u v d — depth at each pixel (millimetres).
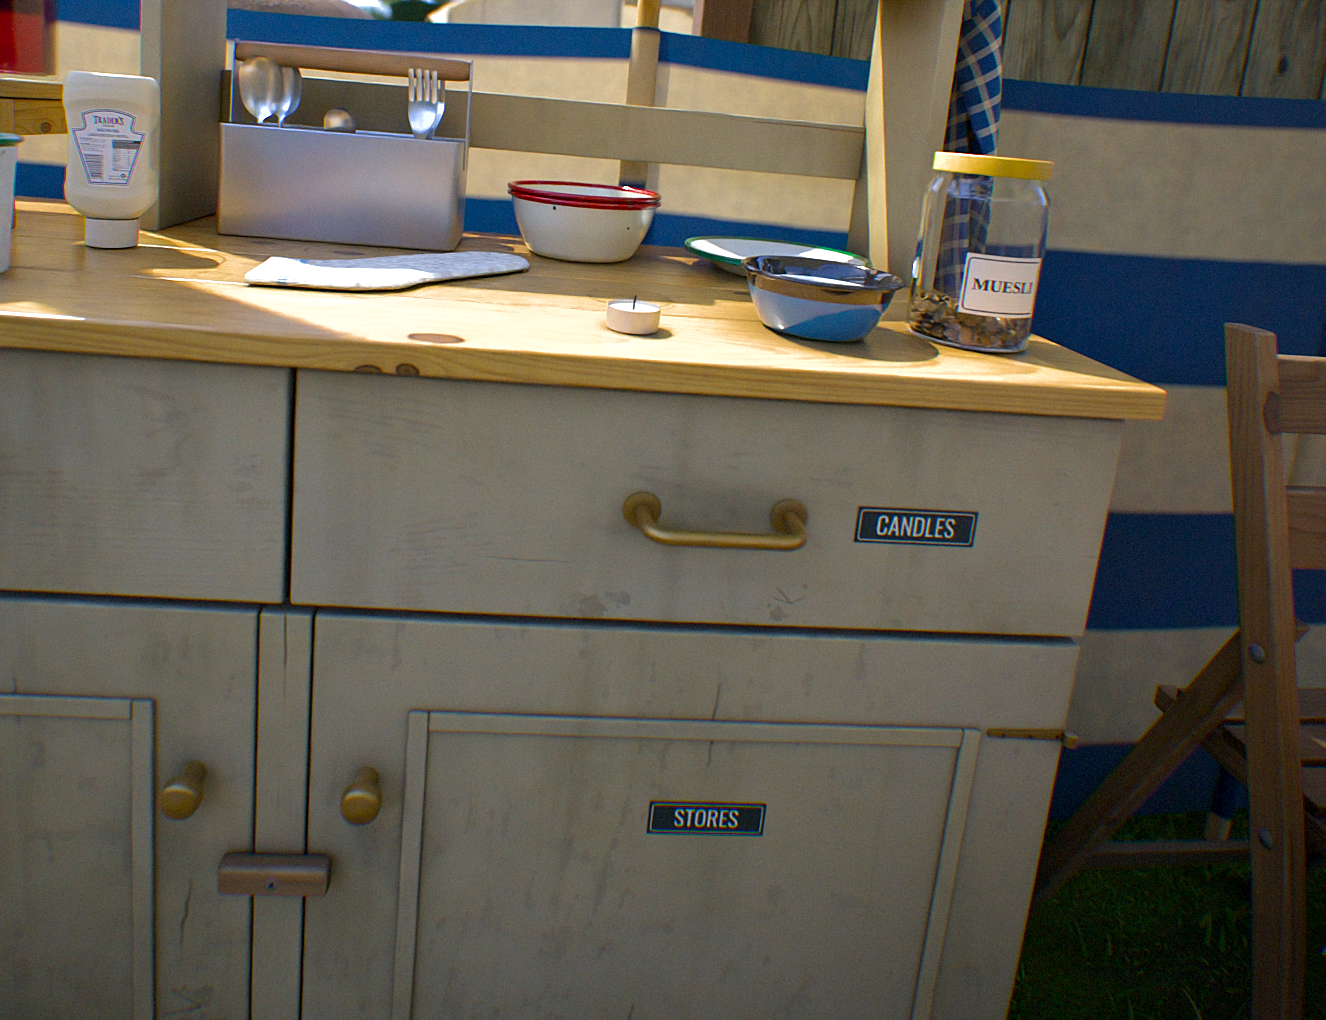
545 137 952
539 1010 589
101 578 519
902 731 568
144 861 547
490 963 581
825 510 542
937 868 591
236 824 551
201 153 879
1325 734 826
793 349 556
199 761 542
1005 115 1013
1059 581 562
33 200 913
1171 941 1058
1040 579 561
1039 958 1022
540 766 559
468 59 1005
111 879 552
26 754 534
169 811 515
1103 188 1039
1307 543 758
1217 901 1122
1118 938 1056
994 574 558
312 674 546
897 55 903
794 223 1022
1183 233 1055
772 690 561
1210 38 1184
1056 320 1059
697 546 497
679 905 583
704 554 542
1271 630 734
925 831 586
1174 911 1099
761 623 552
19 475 505
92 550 515
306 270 632
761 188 1017
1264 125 1043
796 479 538
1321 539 760
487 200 1031
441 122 942
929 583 556
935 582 556
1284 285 1087
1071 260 1049
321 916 566
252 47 822
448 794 558
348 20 999
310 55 825
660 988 593
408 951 570
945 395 520
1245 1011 966
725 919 587
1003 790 585
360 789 525
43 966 559
